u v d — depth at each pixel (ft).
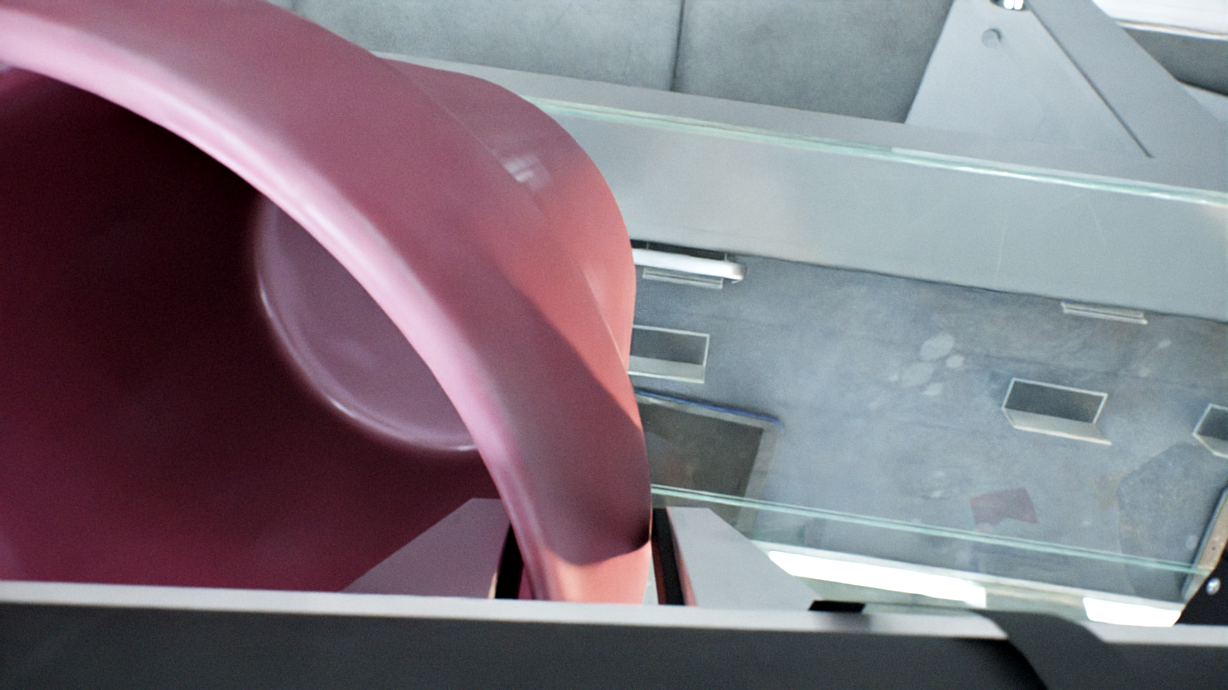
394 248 0.353
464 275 0.375
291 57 0.396
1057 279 1.007
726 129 0.964
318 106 0.377
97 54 0.345
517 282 0.402
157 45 0.358
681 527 0.456
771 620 0.259
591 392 0.425
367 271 0.351
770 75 2.398
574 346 0.423
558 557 0.382
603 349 0.448
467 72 1.009
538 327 0.402
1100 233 0.980
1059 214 0.974
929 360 2.730
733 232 1.015
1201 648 0.165
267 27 0.410
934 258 1.008
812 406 2.836
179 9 0.394
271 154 0.345
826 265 1.023
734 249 1.024
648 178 0.996
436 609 0.253
